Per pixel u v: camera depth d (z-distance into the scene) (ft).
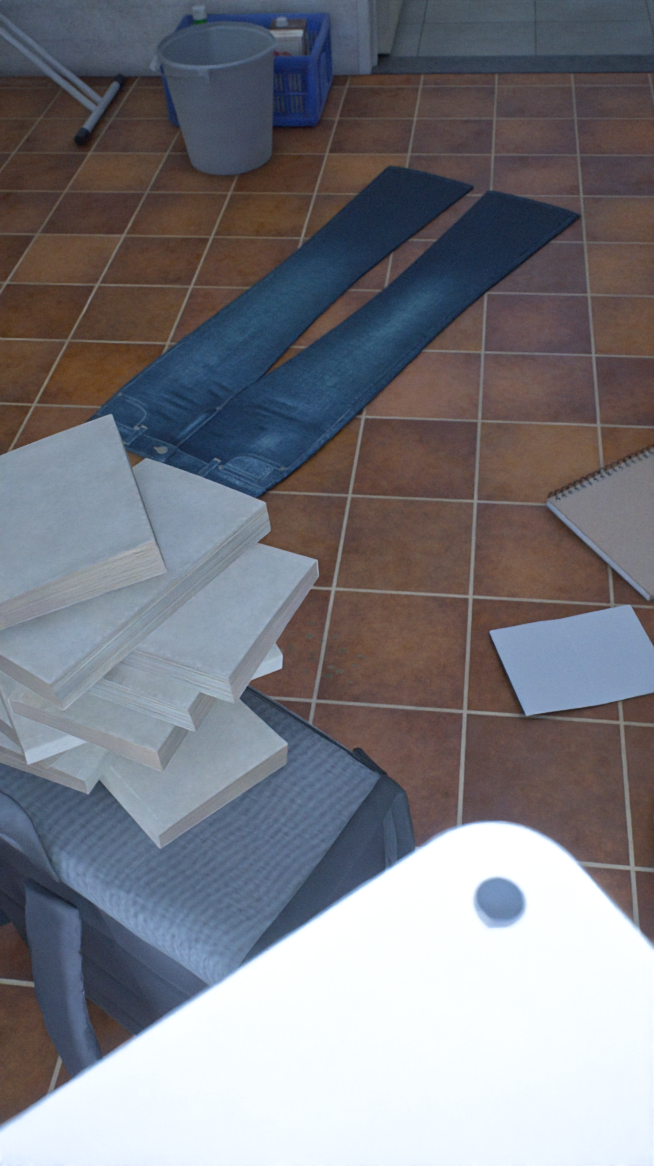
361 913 0.706
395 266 6.688
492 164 7.609
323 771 2.254
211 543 1.902
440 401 5.680
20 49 8.191
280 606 1.868
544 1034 0.645
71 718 1.929
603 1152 0.598
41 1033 3.434
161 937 1.941
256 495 5.185
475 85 8.618
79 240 7.150
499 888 0.708
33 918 2.121
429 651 4.469
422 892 0.714
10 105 8.851
